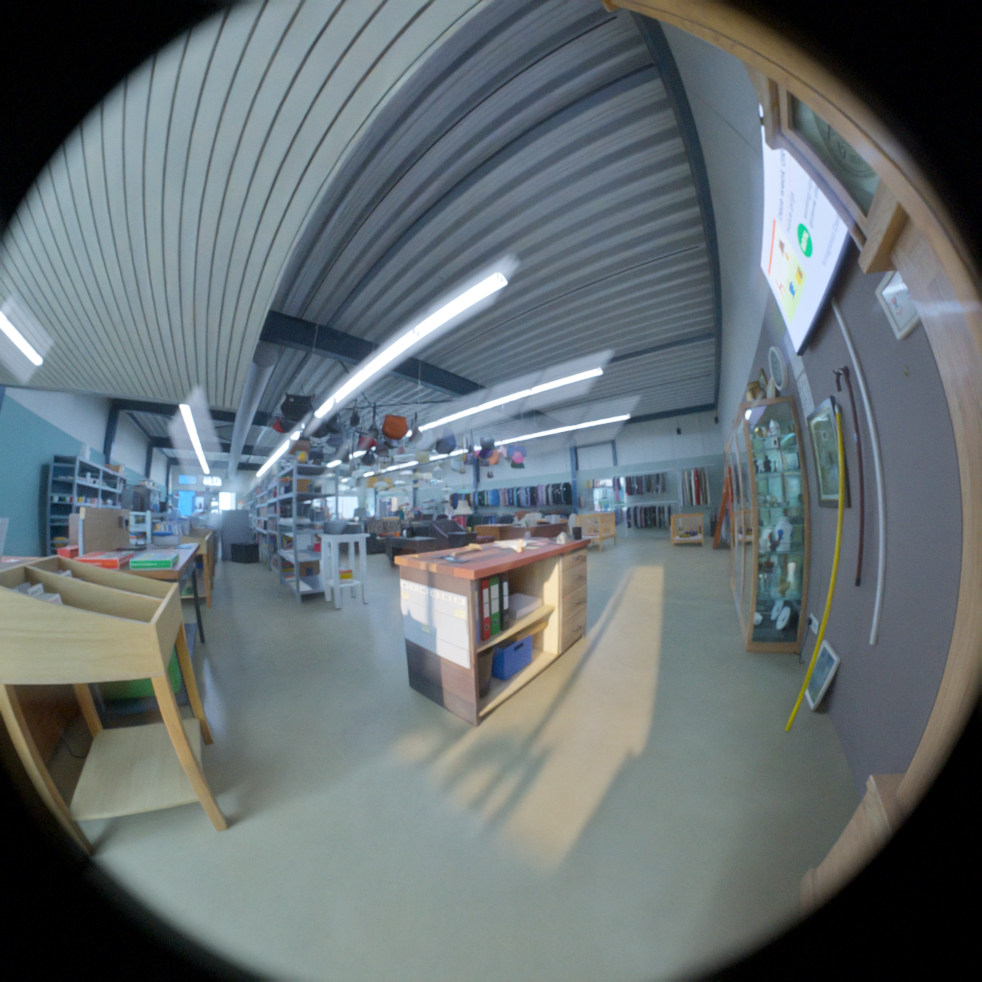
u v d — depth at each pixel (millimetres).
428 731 1156
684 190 1677
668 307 3581
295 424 3485
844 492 767
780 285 906
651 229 2372
